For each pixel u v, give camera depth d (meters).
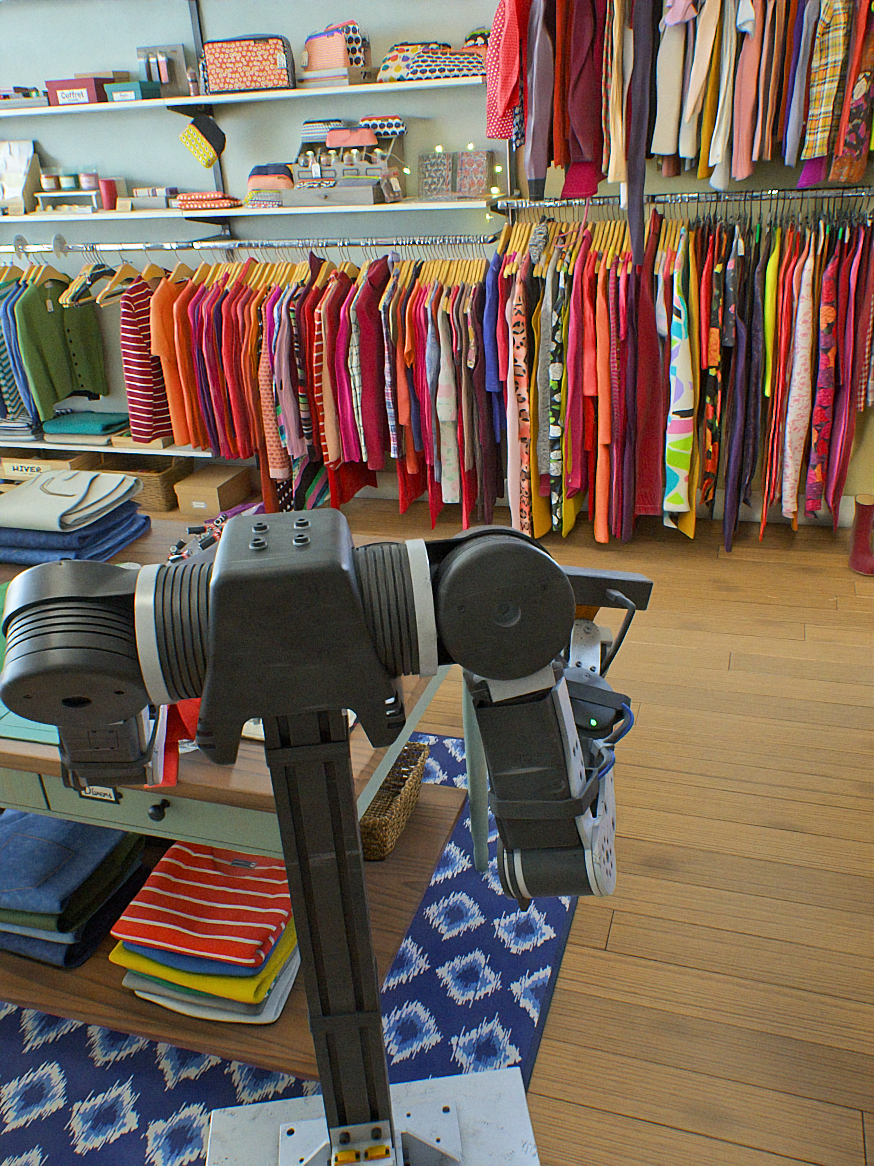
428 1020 1.798
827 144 2.820
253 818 1.299
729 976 1.856
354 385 3.548
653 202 3.180
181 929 1.565
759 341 3.041
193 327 3.652
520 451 3.470
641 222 2.995
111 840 1.801
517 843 0.751
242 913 1.594
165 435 3.987
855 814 2.249
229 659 0.669
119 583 0.684
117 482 1.963
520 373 3.307
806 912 1.989
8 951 1.749
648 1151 1.557
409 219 3.737
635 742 2.548
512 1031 1.766
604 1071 1.689
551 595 0.689
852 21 2.695
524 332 3.240
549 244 3.255
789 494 3.225
